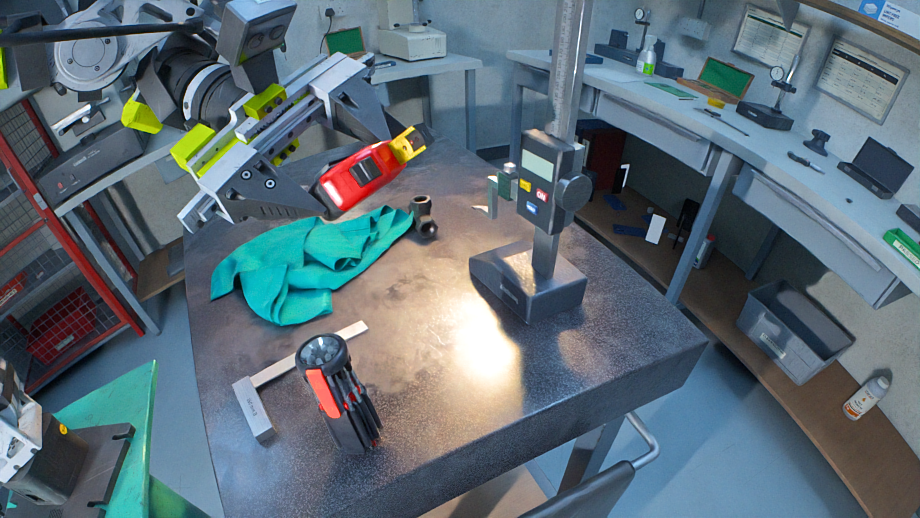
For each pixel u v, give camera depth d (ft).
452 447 1.283
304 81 0.624
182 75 0.528
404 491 1.315
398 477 1.240
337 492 1.215
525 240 1.744
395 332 1.476
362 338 1.464
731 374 5.333
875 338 4.149
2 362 0.768
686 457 4.749
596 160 5.557
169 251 5.518
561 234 1.779
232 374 1.398
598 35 4.553
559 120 0.896
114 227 4.801
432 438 1.294
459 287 1.587
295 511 1.187
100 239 4.781
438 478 1.364
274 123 0.655
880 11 1.372
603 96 3.533
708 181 5.053
